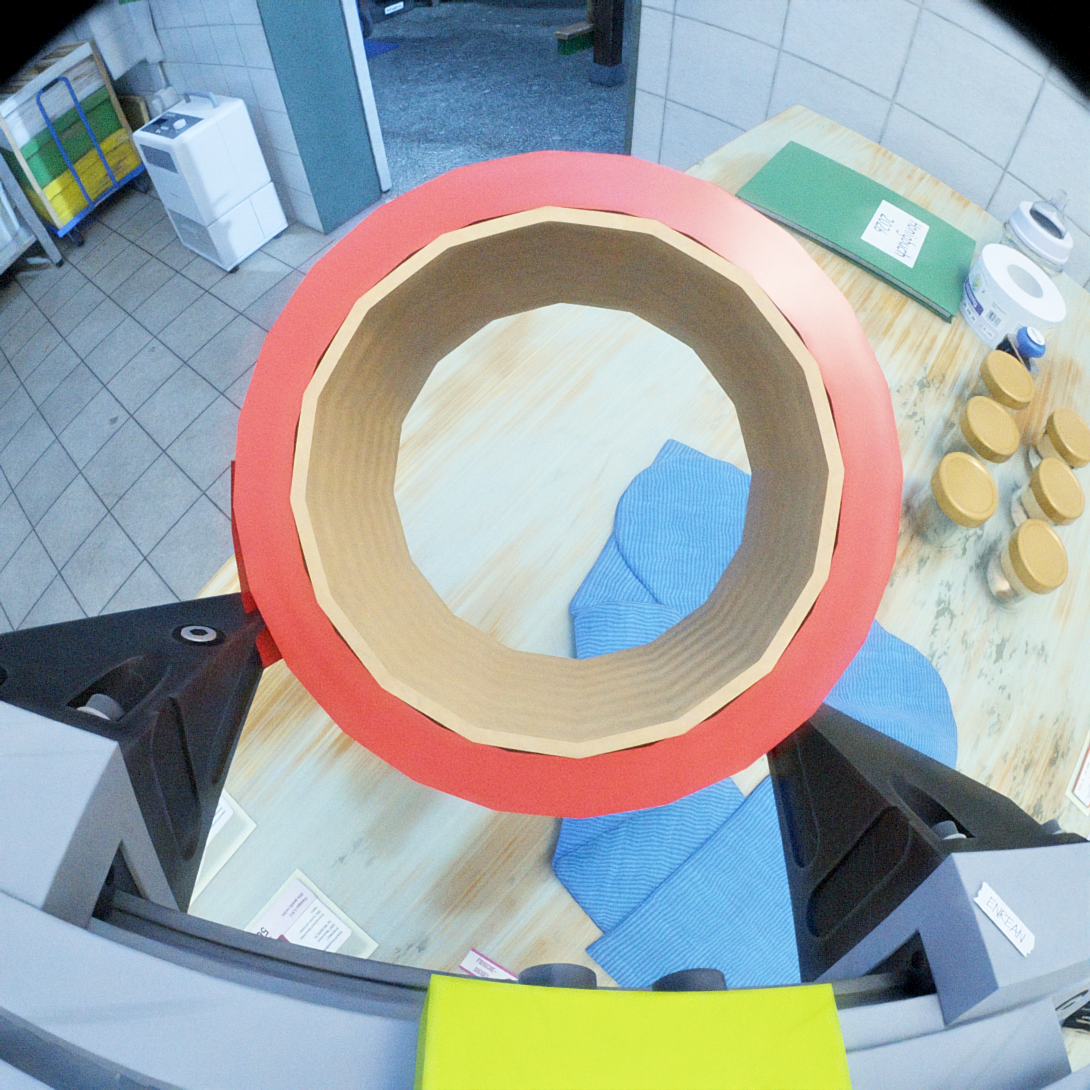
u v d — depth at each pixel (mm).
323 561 101
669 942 297
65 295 1705
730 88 650
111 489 1399
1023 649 349
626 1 2458
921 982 64
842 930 84
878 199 485
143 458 1425
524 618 364
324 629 102
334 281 93
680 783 102
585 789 103
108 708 62
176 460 1417
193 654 82
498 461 398
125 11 1058
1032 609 358
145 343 1569
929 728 321
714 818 321
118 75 1244
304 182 1502
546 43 2181
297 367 95
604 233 91
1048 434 360
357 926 307
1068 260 500
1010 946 55
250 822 326
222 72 1218
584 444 401
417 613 131
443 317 118
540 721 109
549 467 396
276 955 57
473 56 2137
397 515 146
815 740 106
